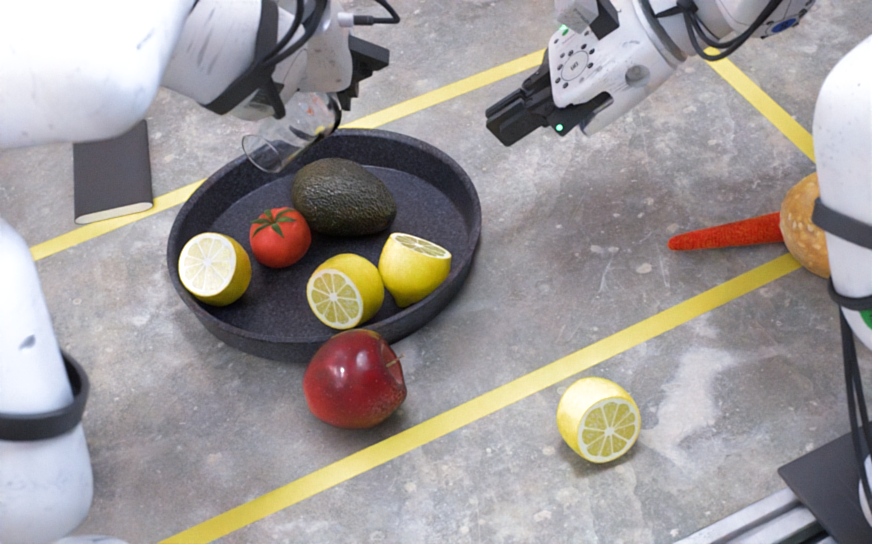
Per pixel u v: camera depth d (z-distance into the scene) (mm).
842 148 909
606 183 1564
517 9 1796
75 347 1479
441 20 1796
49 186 1659
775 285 1437
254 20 1005
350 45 1281
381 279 1439
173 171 1653
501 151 1617
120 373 1448
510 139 1415
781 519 1207
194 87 999
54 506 781
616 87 1337
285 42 968
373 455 1345
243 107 1041
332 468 1339
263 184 1613
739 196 1529
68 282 1546
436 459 1335
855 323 980
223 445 1371
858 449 992
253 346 1427
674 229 1505
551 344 1416
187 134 1696
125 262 1558
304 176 1516
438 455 1338
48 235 1601
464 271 1468
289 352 1417
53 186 1658
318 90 1305
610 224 1520
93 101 721
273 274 1517
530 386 1382
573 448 1296
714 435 1319
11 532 773
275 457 1355
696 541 1193
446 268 1444
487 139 1633
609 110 1352
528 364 1401
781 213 1433
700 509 1266
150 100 760
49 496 777
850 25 1710
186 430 1388
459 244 1519
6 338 742
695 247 1465
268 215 1512
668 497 1278
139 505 1332
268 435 1374
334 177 1504
